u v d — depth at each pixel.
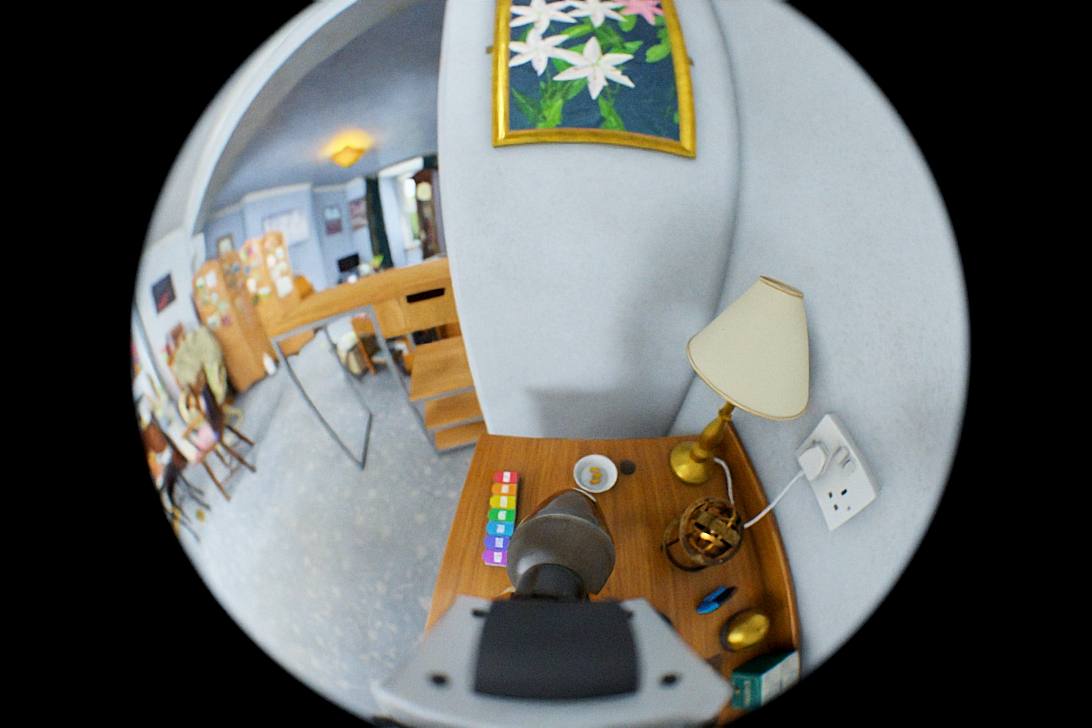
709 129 0.291
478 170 0.396
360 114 1.007
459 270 0.521
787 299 0.185
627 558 0.276
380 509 0.859
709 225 0.416
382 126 1.439
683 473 0.389
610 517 0.346
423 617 0.439
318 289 2.855
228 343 1.038
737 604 0.142
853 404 0.131
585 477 0.419
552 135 0.342
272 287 1.584
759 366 0.205
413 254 4.621
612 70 0.246
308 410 1.361
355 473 1.006
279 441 1.005
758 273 0.352
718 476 0.380
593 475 0.414
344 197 3.149
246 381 1.332
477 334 0.614
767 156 0.228
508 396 0.729
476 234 0.474
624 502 0.369
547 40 0.205
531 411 0.759
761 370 0.203
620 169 0.380
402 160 2.888
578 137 0.340
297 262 2.276
